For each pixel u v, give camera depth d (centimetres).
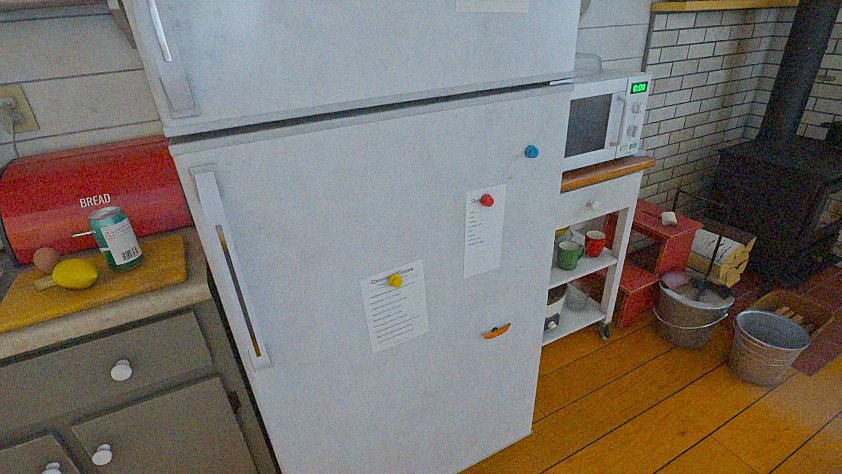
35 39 100.2
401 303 89.9
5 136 105.1
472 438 124.5
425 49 69.4
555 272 164.1
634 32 185.2
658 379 167.7
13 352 69.8
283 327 79.2
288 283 75.9
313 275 77.5
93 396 80.8
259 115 62.1
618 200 150.9
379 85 68.5
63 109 108.3
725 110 235.7
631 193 152.6
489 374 114.9
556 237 181.3
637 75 134.6
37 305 74.0
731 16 205.9
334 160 70.3
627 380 168.3
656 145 220.3
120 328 79.5
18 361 72.5
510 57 77.2
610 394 162.7
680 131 224.9
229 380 95.5
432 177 80.4
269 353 79.5
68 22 101.8
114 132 115.5
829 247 210.2
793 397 155.8
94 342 76.8
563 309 188.5
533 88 83.3
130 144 106.7
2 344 68.7
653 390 163.1
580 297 195.4
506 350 113.8
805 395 156.2
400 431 107.8
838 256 213.6
